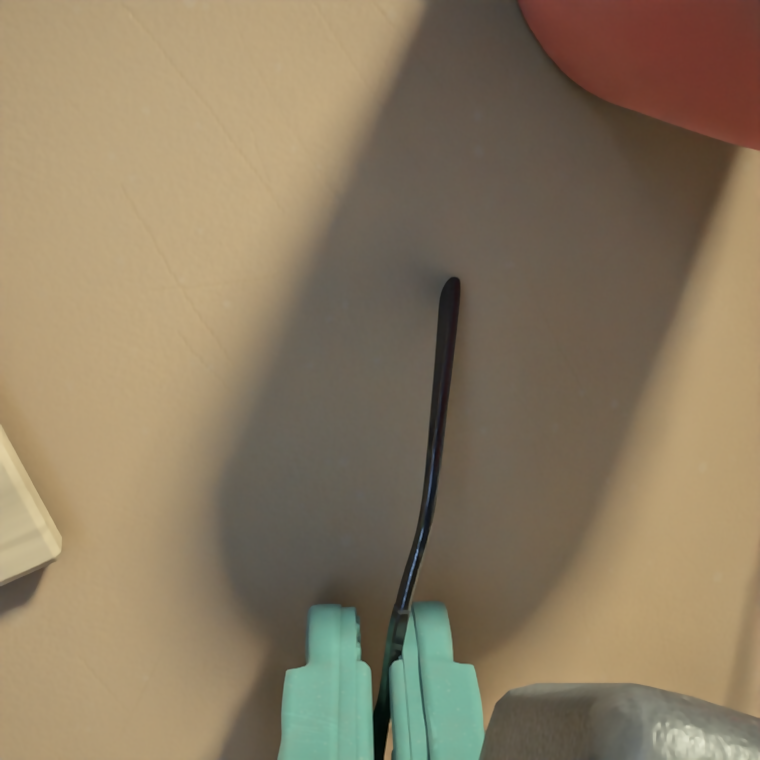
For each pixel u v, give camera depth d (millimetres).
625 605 244
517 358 213
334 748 159
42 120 171
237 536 207
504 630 235
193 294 188
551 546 232
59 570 197
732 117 137
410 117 190
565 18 166
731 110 134
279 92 181
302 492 208
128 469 195
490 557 228
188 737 218
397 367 206
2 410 184
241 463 202
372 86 186
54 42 168
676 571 246
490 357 211
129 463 195
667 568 244
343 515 213
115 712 211
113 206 179
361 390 205
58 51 168
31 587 197
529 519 228
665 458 234
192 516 202
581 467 227
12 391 184
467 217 200
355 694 173
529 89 195
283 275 192
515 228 204
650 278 217
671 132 208
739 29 115
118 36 170
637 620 247
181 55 174
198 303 189
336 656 183
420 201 196
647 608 247
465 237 201
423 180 195
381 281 199
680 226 215
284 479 206
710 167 213
